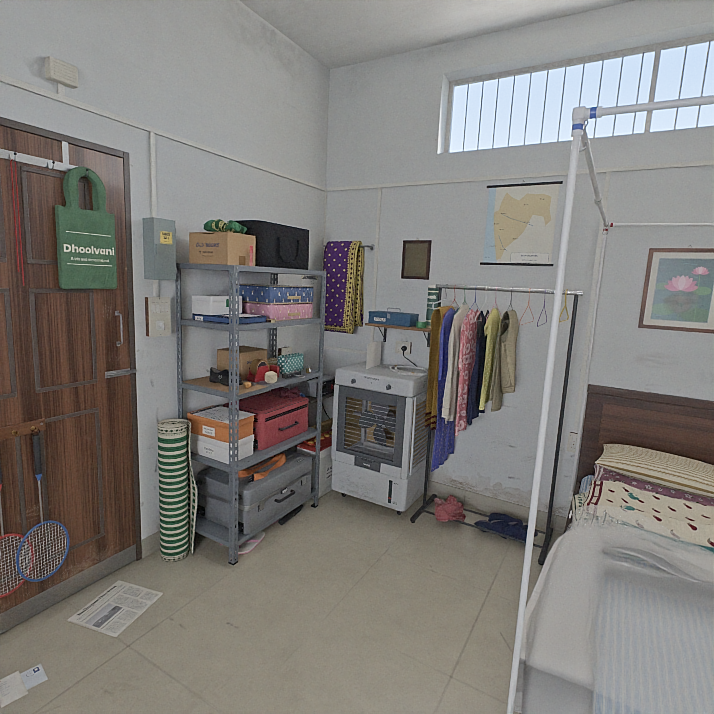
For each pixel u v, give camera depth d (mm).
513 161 2827
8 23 1688
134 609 2097
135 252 2232
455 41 2920
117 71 2053
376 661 1878
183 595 2210
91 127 1985
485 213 2948
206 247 2315
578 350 2763
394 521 2980
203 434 2498
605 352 2691
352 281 3310
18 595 1956
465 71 2942
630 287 2590
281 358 2828
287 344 3353
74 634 1945
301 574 2406
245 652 1893
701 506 2001
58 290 1944
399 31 2838
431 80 3025
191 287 2546
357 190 3396
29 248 1831
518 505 3048
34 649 1860
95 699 1657
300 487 2922
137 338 2296
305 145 3259
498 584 2398
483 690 1766
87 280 2010
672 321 2501
